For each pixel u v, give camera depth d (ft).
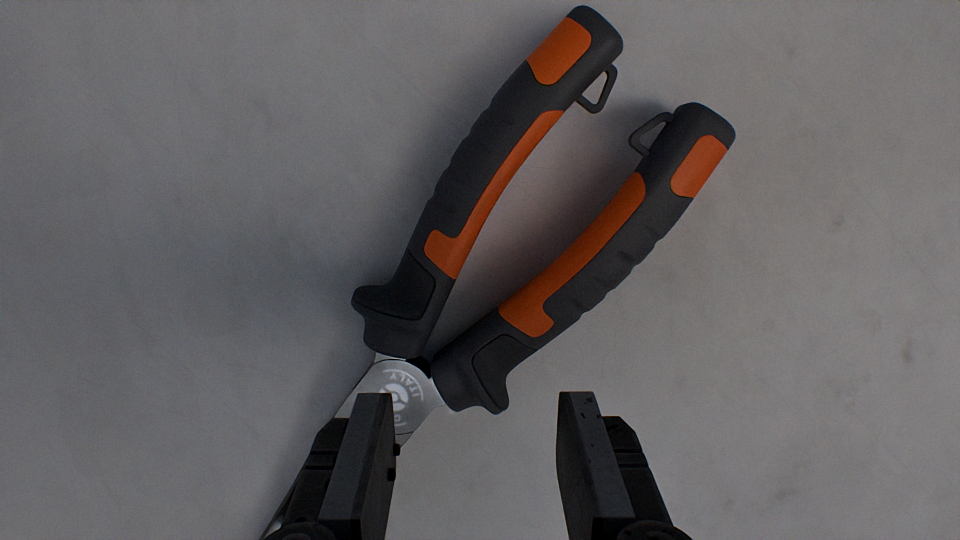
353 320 0.677
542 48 0.559
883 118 0.646
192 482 0.702
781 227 0.662
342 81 0.643
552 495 0.703
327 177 0.656
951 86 0.641
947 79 0.641
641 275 0.669
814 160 0.652
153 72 0.642
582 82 0.555
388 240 0.665
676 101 0.644
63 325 0.679
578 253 0.589
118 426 0.694
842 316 0.674
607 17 0.633
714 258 0.666
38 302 0.675
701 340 0.678
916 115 0.645
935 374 0.683
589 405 0.383
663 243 0.664
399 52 0.639
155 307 0.675
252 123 0.649
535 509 0.705
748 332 0.677
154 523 0.709
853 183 0.655
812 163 0.652
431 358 0.682
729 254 0.666
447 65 0.640
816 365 0.682
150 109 0.647
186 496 0.705
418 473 0.700
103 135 0.651
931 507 0.703
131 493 0.704
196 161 0.654
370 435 0.357
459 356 0.608
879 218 0.660
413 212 0.661
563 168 0.654
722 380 0.684
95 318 0.677
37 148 0.653
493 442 0.695
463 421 0.692
